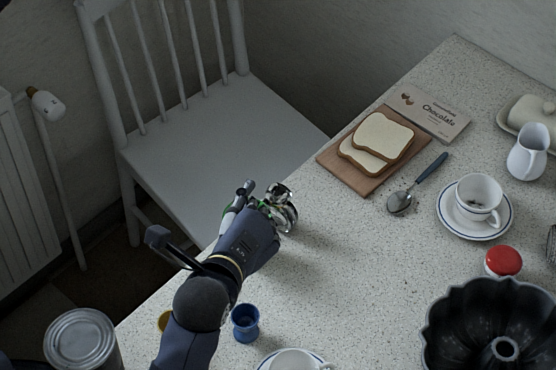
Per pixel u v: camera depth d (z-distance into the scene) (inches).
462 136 72.03
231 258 48.69
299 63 98.62
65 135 88.83
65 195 89.15
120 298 97.10
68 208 90.60
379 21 85.29
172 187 83.45
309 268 64.62
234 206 51.89
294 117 88.65
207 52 99.34
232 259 48.69
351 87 94.49
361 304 62.90
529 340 60.81
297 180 69.33
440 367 59.79
